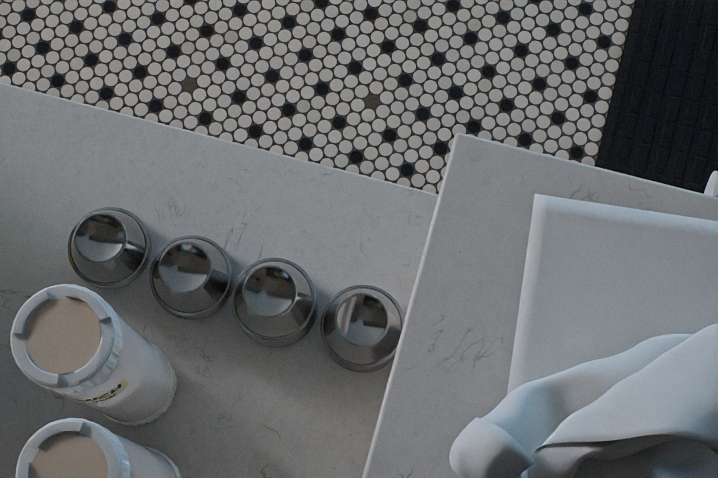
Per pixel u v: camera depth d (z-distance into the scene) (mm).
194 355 972
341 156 1970
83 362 741
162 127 1016
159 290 957
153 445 957
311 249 989
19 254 995
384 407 749
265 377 967
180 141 1013
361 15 2024
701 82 1976
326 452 952
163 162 1009
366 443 953
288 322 928
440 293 764
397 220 993
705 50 1988
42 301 749
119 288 986
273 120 1987
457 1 2025
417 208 994
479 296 763
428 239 773
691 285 761
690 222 770
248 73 2006
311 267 986
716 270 763
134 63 2015
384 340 924
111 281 973
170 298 951
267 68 2007
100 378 756
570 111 1977
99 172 1009
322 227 993
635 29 1999
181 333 977
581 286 763
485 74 1995
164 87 2005
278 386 965
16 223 1001
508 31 2010
